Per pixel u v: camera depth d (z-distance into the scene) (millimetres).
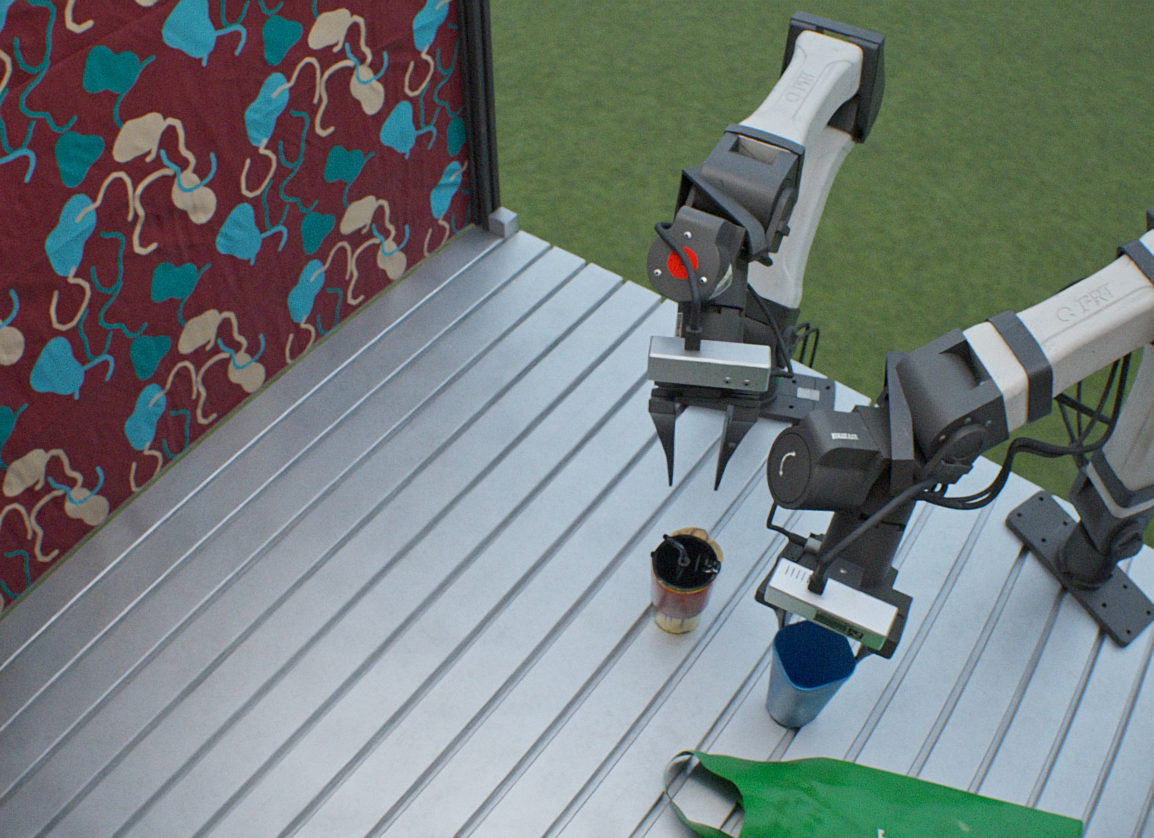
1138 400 731
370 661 884
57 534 919
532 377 1122
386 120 1079
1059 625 892
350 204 1096
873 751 812
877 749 813
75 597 908
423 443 1055
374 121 1063
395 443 1055
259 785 785
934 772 794
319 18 917
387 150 1105
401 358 1143
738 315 790
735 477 1025
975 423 622
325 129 1005
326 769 800
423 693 867
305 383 1115
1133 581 911
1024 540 959
